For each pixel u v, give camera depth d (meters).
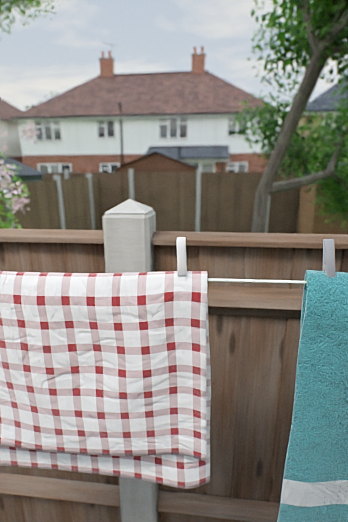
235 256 0.755
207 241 0.717
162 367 0.463
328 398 0.436
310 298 0.407
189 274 0.432
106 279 0.442
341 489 0.484
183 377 0.471
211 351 0.825
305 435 0.457
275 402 0.851
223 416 0.880
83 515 1.048
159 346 0.452
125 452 0.512
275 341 0.802
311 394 0.439
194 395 0.475
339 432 0.452
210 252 0.753
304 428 0.454
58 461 0.566
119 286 0.438
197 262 0.772
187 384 0.474
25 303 0.454
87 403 0.492
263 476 0.920
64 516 1.050
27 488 0.997
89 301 0.442
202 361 0.450
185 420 0.493
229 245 0.714
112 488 0.978
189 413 0.488
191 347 0.450
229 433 0.895
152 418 0.492
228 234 0.733
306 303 0.410
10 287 0.455
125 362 0.461
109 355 0.466
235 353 0.826
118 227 0.707
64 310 0.451
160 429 0.499
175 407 0.489
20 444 0.533
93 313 0.446
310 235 0.714
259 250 0.740
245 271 0.755
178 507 0.943
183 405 0.487
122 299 0.436
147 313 0.437
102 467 0.557
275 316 0.771
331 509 0.496
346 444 0.459
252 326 0.793
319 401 0.439
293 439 0.463
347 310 0.402
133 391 0.471
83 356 0.475
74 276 0.448
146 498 0.916
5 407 0.525
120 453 0.514
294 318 0.772
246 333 0.799
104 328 0.452
